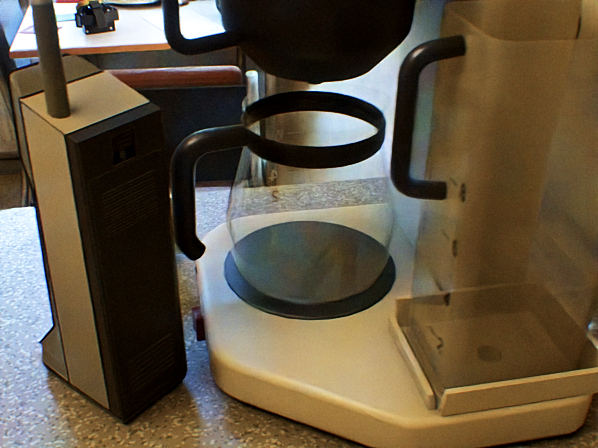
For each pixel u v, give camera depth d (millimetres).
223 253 610
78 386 517
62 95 397
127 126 414
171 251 480
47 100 398
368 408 461
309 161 487
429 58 374
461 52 376
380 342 514
